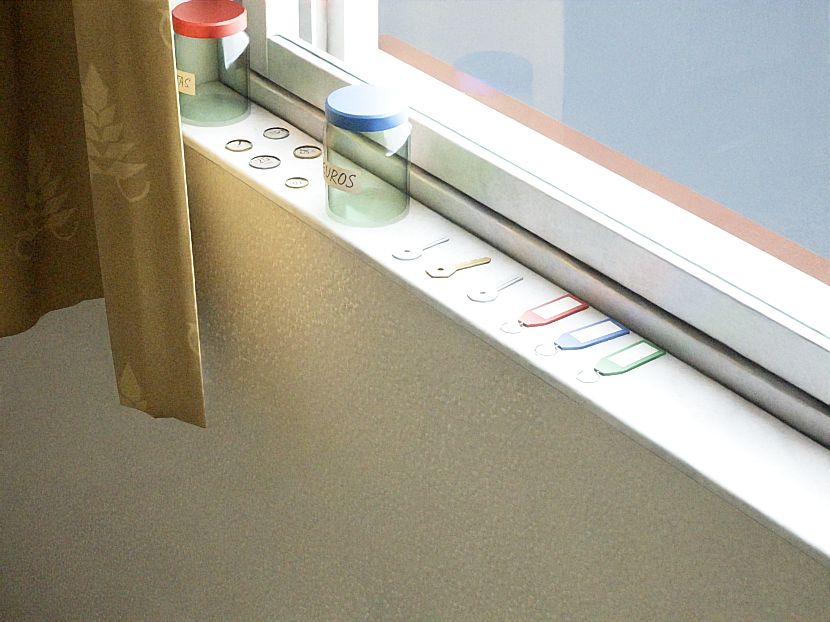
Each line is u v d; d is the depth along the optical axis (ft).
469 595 5.328
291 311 5.690
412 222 5.300
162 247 5.367
